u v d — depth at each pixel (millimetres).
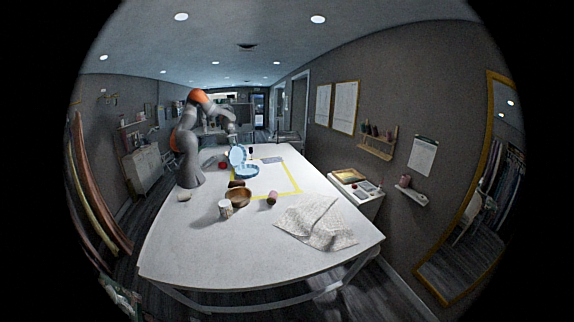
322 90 2161
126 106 1272
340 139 1874
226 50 1724
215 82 4630
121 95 1043
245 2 654
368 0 512
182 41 1024
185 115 869
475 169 376
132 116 1524
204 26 878
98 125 569
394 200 1084
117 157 1131
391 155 1104
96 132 539
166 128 3104
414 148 884
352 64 1426
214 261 449
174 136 796
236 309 572
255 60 2446
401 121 980
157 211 1505
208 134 2968
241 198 901
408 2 330
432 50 508
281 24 1103
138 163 1517
